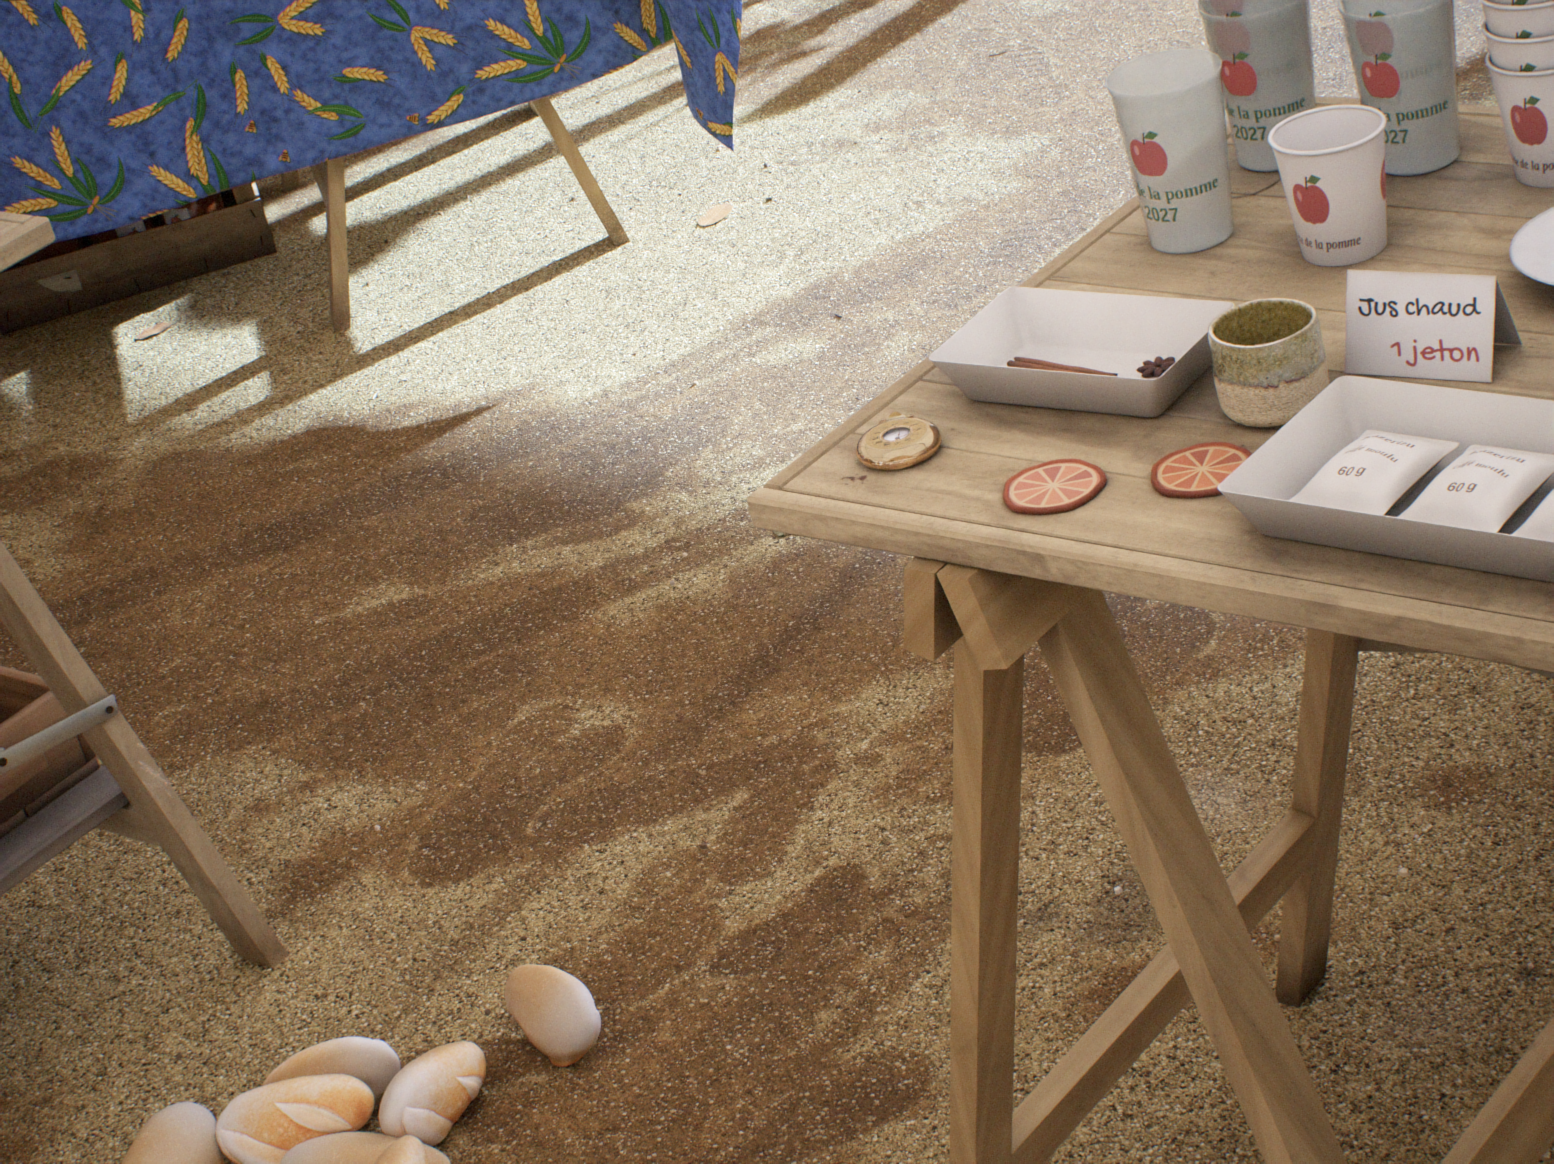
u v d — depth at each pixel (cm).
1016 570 182.8
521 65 417.1
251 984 301.5
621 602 350.5
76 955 312.8
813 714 321.1
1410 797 286.2
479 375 412.0
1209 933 196.8
